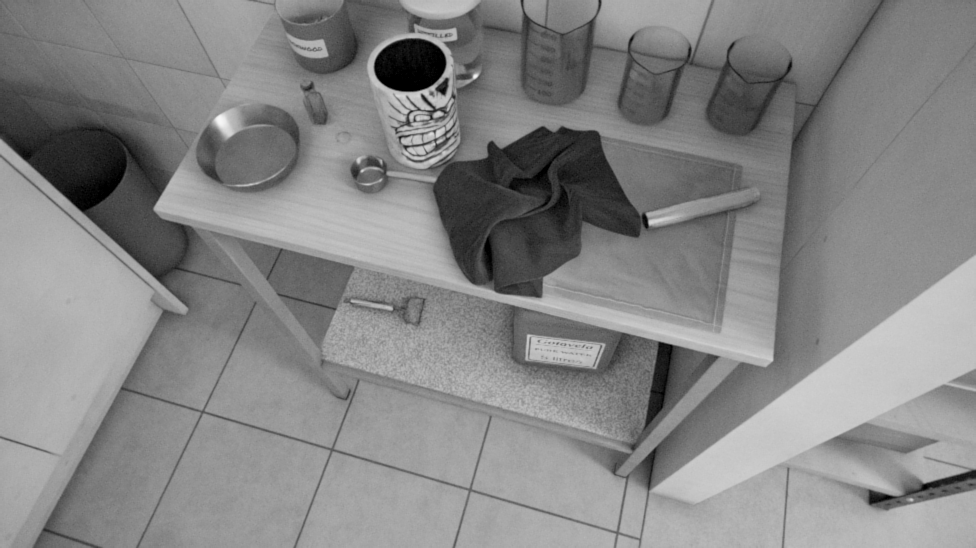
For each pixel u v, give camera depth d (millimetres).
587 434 1219
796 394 710
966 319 493
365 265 727
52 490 1398
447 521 1380
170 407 1509
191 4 1014
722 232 722
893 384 623
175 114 1324
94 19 1118
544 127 792
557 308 686
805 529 1356
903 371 594
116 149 1492
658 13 793
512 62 847
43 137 1596
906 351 561
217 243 837
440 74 730
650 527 1365
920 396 975
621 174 761
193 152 792
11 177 1052
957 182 467
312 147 791
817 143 811
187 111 1300
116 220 1421
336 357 1284
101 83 1297
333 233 734
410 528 1376
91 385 1347
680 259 707
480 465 1432
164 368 1553
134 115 1374
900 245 530
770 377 775
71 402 1302
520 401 1235
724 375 759
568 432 1222
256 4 974
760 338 664
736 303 683
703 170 760
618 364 1264
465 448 1450
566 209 738
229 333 1591
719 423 955
